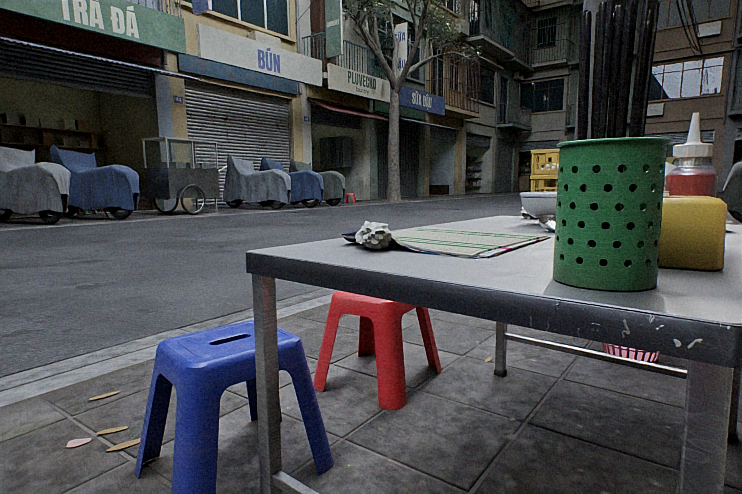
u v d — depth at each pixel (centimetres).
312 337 168.3
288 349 86.8
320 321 187.6
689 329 32.7
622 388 126.1
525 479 88.1
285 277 60.3
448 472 89.9
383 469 91.0
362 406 116.5
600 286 40.5
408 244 64.4
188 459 74.9
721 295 38.9
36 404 119.9
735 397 99.9
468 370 138.1
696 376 33.5
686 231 49.3
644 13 38.3
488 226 99.5
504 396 121.6
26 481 89.4
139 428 107.3
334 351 154.2
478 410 114.0
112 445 101.2
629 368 139.4
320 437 90.2
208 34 908.2
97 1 750.1
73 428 107.9
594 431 104.3
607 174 39.2
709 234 48.4
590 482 87.2
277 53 1047.7
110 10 766.0
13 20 734.9
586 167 40.2
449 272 49.2
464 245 64.7
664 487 86.1
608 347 146.5
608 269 40.1
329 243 73.5
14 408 118.0
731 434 100.9
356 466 92.0
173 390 126.5
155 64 913.6
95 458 96.2
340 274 53.9
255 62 1001.3
